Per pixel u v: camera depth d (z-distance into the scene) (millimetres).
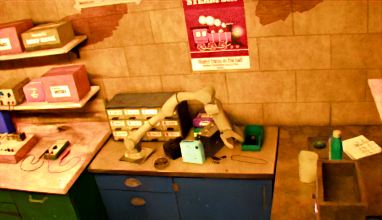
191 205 2235
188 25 2202
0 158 2366
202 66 2303
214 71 2302
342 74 2106
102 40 2387
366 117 2187
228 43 2194
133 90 2506
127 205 2370
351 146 2028
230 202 2151
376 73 2048
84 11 2321
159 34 2275
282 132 2288
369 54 2009
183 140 2134
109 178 2297
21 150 2390
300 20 2027
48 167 2251
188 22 2193
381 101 1420
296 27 2051
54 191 2075
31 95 2461
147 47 2335
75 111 2660
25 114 2854
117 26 2317
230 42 2188
